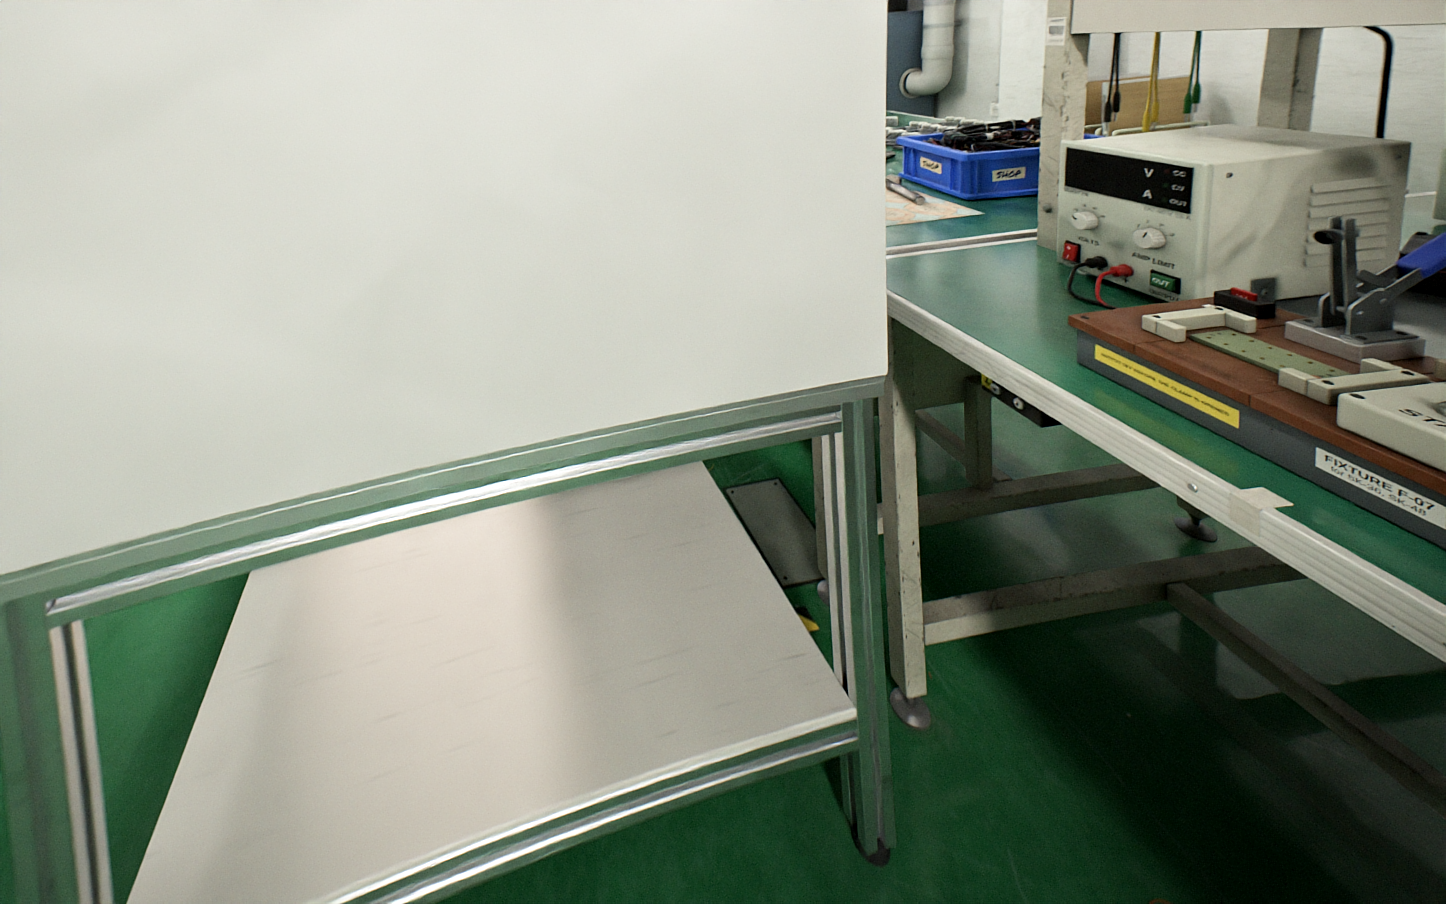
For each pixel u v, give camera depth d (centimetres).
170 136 63.5
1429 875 99.6
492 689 98.9
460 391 73.5
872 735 96.3
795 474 170.3
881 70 79.6
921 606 111.5
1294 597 136.5
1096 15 97.6
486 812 85.2
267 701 101.0
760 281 80.1
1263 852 100.5
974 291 94.3
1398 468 52.5
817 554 136.7
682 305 78.2
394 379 71.6
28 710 70.8
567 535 125.2
